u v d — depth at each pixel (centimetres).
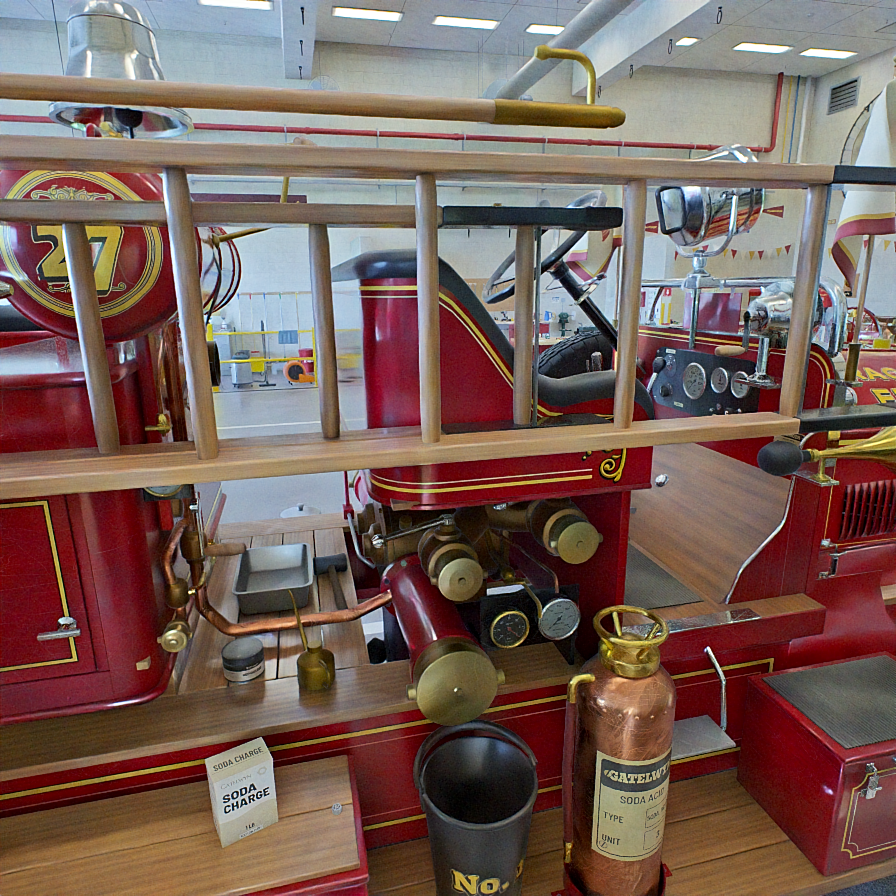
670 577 166.3
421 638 129.4
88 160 73.3
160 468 83.9
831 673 148.5
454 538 130.3
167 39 1137.2
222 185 1218.5
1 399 97.4
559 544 126.8
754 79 1422.6
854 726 130.8
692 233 177.1
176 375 132.3
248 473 86.8
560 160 86.4
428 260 87.6
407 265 101.5
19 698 109.6
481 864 110.9
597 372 115.9
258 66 1183.5
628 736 109.7
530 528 141.5
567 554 127.6
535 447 96.4
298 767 122.5
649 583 163.2
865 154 120.4
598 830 117.1
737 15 1109.9
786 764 138.4
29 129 1122.4
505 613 130.5
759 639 147.7
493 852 110.2
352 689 134.4
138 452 91.7
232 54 1168.6
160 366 110.7
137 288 100.8
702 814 146.4
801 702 138.5
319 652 135.7
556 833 141.8
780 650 153.6
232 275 179.1
